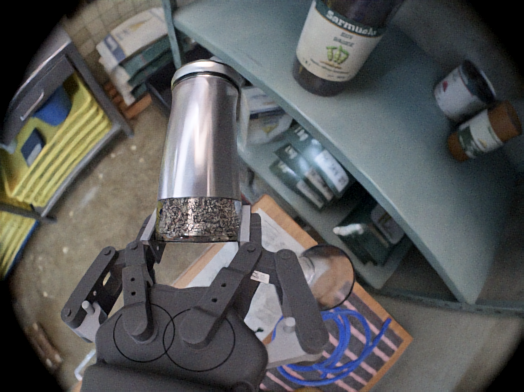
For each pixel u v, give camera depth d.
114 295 0.123
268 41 0.392
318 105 0.377
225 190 0.143
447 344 0.374
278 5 0.421
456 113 0.400
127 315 0.087
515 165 0.455
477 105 0.347
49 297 0.969
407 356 0.447
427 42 0.464
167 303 0.104
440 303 0.443
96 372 0.051
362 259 0.735
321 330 0.095
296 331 0.099
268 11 0.412
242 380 0.078
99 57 1.032
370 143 0.378
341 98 0.387
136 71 1.010
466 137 0.350
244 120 0.654
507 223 0.443
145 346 0.084
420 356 0.413
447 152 0.409
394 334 0.449
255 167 0.760
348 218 0.743
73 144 0.886
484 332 0.307
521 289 0.285
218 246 0.439
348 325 0.430
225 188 0.143
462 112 0.388
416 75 0.440
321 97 0.375
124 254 0.132
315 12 0.237
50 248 1.032
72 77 0.869
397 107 0.406
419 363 0.397
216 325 0.093
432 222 0.371
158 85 1.159
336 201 0.779
